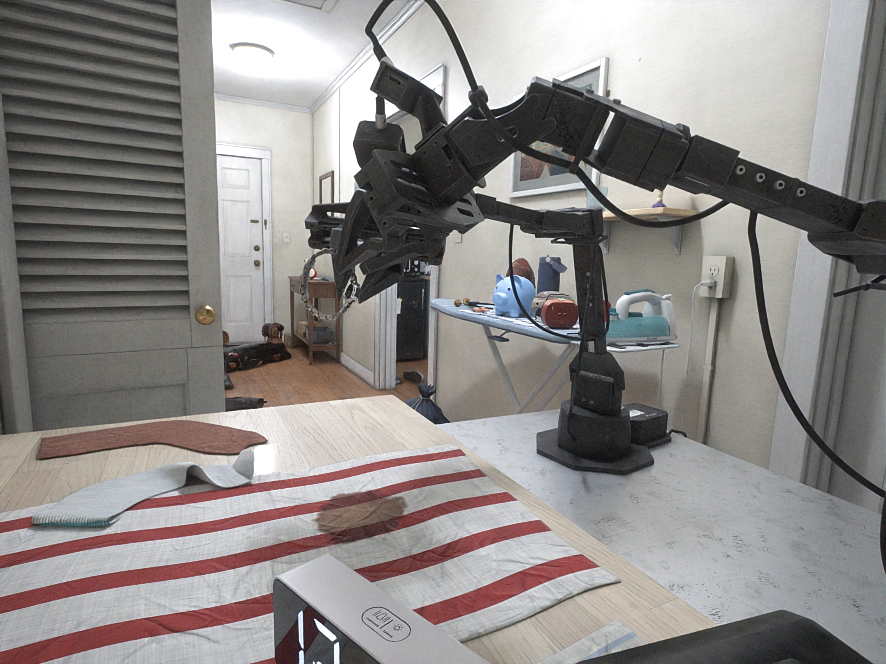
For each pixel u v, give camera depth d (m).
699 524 0.698
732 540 0.660
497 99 2.425
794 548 0.646
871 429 1.217
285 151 5.605
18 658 0.307
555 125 0.357
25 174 0.769
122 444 0.633
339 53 4.041
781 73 1.288
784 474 1.301
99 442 0.633
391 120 3.702
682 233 1.560
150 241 0.854
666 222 0.408
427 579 0.394
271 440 0.670
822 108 1.191
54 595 0.363
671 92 1.575
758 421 1.375
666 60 1.586
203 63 0.855
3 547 0.418
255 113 5.415
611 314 1.398
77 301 0.816
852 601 0.547
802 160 1.253
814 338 1.226
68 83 0.769
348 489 0.538
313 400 3.751
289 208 5.713
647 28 1.644
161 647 0.319
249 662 0.310
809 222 0.378
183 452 0.622
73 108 0.789
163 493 0.515
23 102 0.756
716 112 1.447
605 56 1.808
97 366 0.838
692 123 1.515
